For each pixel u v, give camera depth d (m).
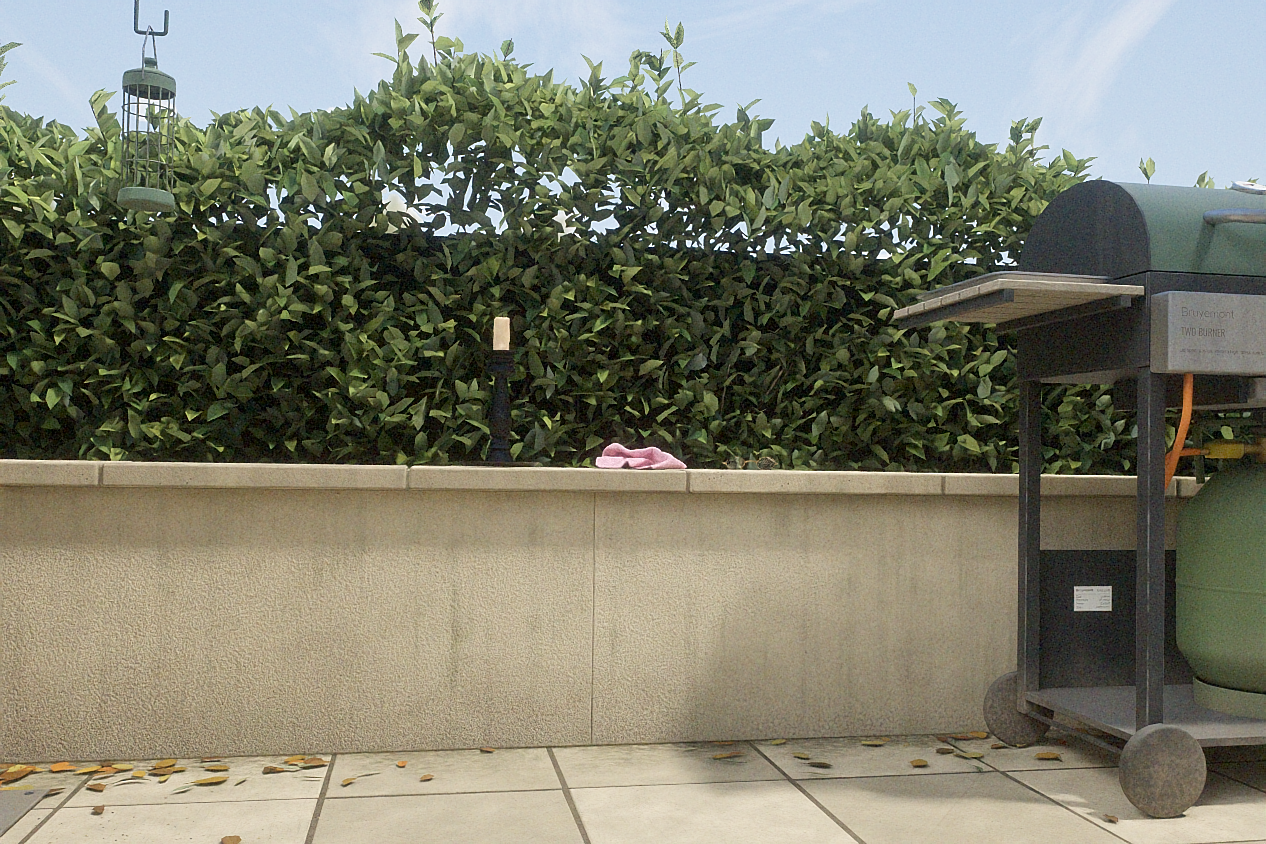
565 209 2.551
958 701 2.338
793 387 2.870
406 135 2.926
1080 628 2.253
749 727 2.252
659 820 1.749
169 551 2.054
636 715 2.210
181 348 2.478
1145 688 1.830
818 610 2.284
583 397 2.643
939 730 2.328
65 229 2.556
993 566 2.358
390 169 2.630
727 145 2.753
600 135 2.649
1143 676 1.836
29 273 2.418
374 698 2.117
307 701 2.094
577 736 2.187
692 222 2.710
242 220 2.473
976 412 2.963
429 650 2.138
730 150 2.742
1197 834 1.722
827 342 2.826
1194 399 1.973
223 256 2.454
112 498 2.038
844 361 2.750
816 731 2.279
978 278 1.903
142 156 2.511
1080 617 2.253
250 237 2.527
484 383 2.637
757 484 2.234
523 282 2.629
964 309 1.924
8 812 1.709
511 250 2.615
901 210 2.793
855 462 2.897
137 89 1.740
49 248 2.546
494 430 2.226
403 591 2.131
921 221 2.808
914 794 1.911
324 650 2.102
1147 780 1.785
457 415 2.636
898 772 2.042
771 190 2.701
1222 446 2.053
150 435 2.411
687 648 2.232
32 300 2.391
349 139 2.632
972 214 2.814
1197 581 2.056
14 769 1.946
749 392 2.773
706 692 2.237
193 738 2.056
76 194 2.441
